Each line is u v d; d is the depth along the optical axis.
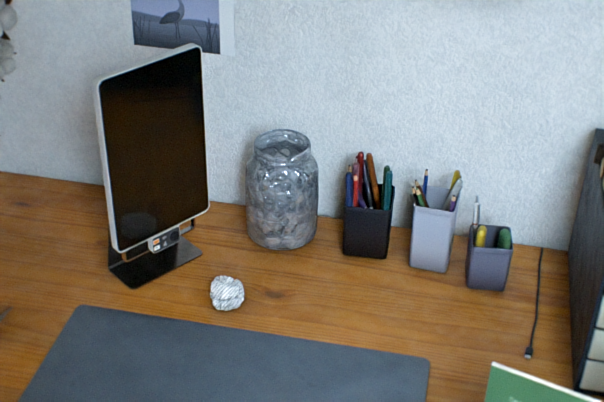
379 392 1.308
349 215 1.522
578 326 1.351
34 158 1.776
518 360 1.370
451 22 1.441
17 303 1.456
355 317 1.443
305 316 1.443
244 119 1.623
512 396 0.978
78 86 1.661
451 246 1.541
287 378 1.327
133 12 1.542
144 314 1.436
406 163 1.601
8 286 1.490
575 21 1.397
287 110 1.594
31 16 1.600
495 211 1.617
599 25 1.393
